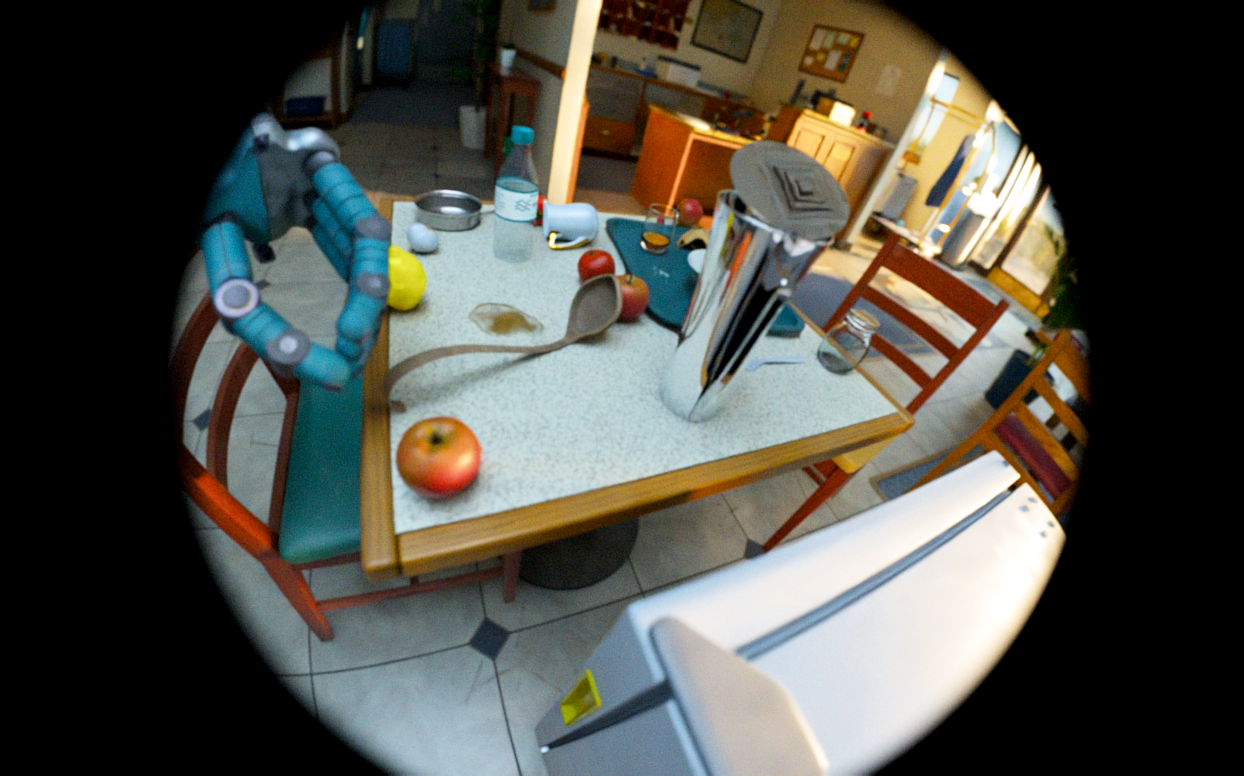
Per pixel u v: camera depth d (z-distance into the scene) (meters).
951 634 0.236
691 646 0.194
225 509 0.414
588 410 0.459
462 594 0.936
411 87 5.611
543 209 0.765
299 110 3.099
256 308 0.265
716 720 0.170
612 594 1.028
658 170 3.129
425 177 2.833
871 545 0.279
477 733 0.733
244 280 0.264
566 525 0.353
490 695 0.794
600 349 0.549
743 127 3.409
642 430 0.456
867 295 1.202
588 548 1.077
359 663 0.763
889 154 3.418
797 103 4.138
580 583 1.011
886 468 1.662
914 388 2.254
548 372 0.490
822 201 0.338
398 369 0.366
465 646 0.853
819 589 0.244
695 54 4.361
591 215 0.739
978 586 0.270
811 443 0.510
